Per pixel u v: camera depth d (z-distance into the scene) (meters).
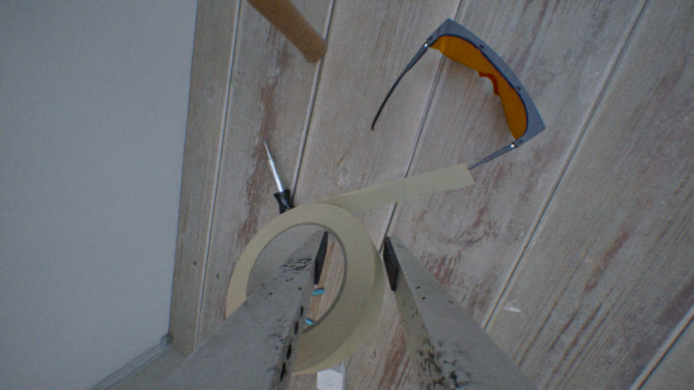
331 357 0.094
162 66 0.388
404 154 0.325
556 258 0.283
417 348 0.067
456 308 0.070
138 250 0.449
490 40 0.274
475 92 0.286
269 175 0.407
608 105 0.248
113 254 0.412
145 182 0.422
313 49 0.322
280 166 0.397
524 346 0.309
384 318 0.373
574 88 0.255
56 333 0.373
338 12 0.328
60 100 0.299
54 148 0.307
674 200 0.241
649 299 0.259
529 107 0.229
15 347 0.335
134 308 0.479
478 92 0.285
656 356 0.265
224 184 0.445
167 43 0.384
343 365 0.407
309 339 0.100
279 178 0.383
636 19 0.232
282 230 0.141
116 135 0.362
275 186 0.407
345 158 0.356
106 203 0.378
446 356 0.053
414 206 0.331
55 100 0.295
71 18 0.286
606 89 0.246
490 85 0.280
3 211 0.286
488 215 0.301
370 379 0.398
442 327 0.062
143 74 0.368
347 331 0.096
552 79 0.260
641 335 0.266
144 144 0.401
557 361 0.299
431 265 0.335
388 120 0.326
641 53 0.234
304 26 0.282
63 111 0.304
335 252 0.385
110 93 0.340
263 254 0.138
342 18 0.327
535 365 0.308
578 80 0.253
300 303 0.070
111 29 0.320
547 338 0.299
